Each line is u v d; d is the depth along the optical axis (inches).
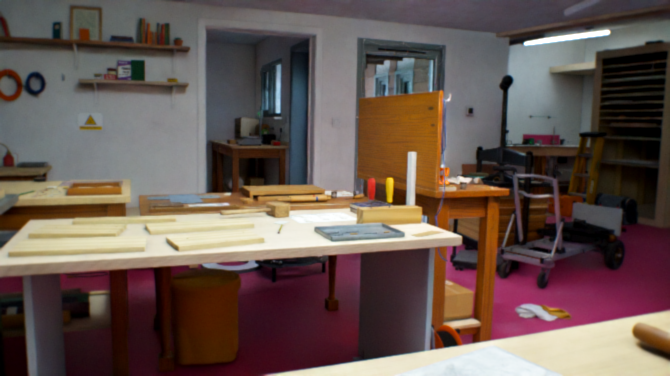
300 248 71.82
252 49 316.59
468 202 102.03
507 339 29.79
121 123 176.84
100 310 102.67
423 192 100.79
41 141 168.77
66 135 171.22
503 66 228.53
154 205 99.74
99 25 169.51
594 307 138.56
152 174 182.20
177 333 101.59
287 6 187.27
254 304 136.45
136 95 177.55
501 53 227.44
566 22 211.10
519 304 140.34
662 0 189.38
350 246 74.43
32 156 168.30
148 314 127.25
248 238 73.00
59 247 65.10
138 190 181.13
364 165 126.12
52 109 168.90
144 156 180.62
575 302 142.47
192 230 79.46
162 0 177.02
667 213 253.91
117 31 173.22
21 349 105.25
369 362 26.62
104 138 175.46
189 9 180.50
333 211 101.39
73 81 170.19
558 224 156.52
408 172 104.09
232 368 100.42
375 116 119.92
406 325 88.82
